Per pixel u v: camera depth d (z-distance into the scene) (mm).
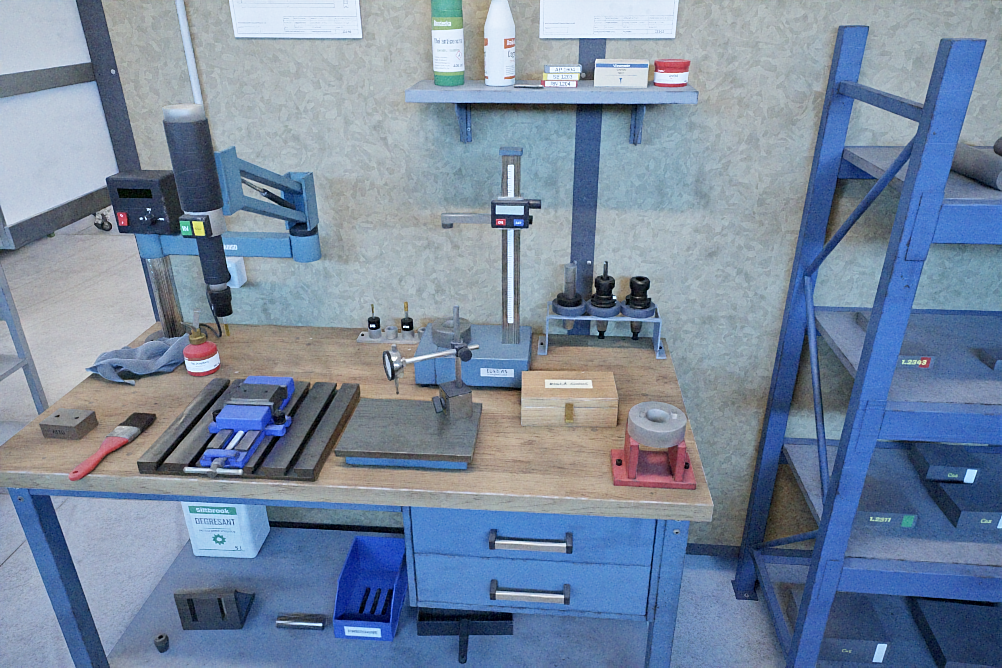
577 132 1665
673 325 1863
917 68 1550
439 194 1760
